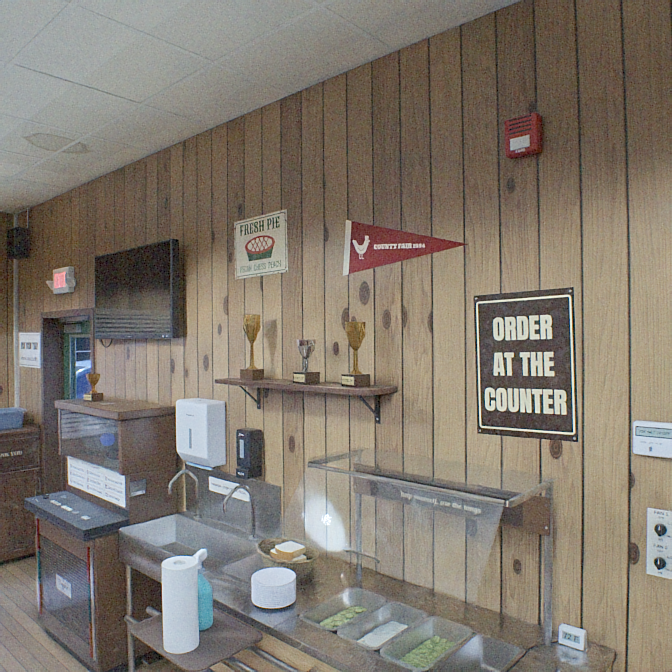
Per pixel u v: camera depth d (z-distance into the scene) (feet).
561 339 6.036
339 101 8.143
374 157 7.723
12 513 14.899
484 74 6.613
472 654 5.863
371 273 7.772
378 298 7.694
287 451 8.912
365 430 7.857
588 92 5.819
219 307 10.068
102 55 7.480
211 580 7.442
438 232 7.057
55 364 15.638
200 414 9.749
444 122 6.984
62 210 14.596
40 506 10.732
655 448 5.349
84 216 13.715
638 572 5.520
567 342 5.993
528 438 6.292
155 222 11.503
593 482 5.819
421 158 7.216
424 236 7.186
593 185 5.802
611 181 5.682
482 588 6.668
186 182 10.752
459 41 6.829
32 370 16.033
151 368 11.629
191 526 10.171
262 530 9.259
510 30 6.386
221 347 10.035
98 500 10.853
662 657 5.360
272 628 6.190
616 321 5.665
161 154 11.351
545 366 6.155
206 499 10.297
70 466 11.696
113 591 9.779
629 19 5.532
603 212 5.739
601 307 5.762
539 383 6.201
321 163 8.388
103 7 6.359
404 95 7.382
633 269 5.553
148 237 11.688
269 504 9.138
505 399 6.469
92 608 9.600
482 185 6.649
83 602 9.893
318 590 7.134
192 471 10.587
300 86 8.554
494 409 6.561
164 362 11.293
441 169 7.020
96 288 12.529
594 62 5.772
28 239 16.212
